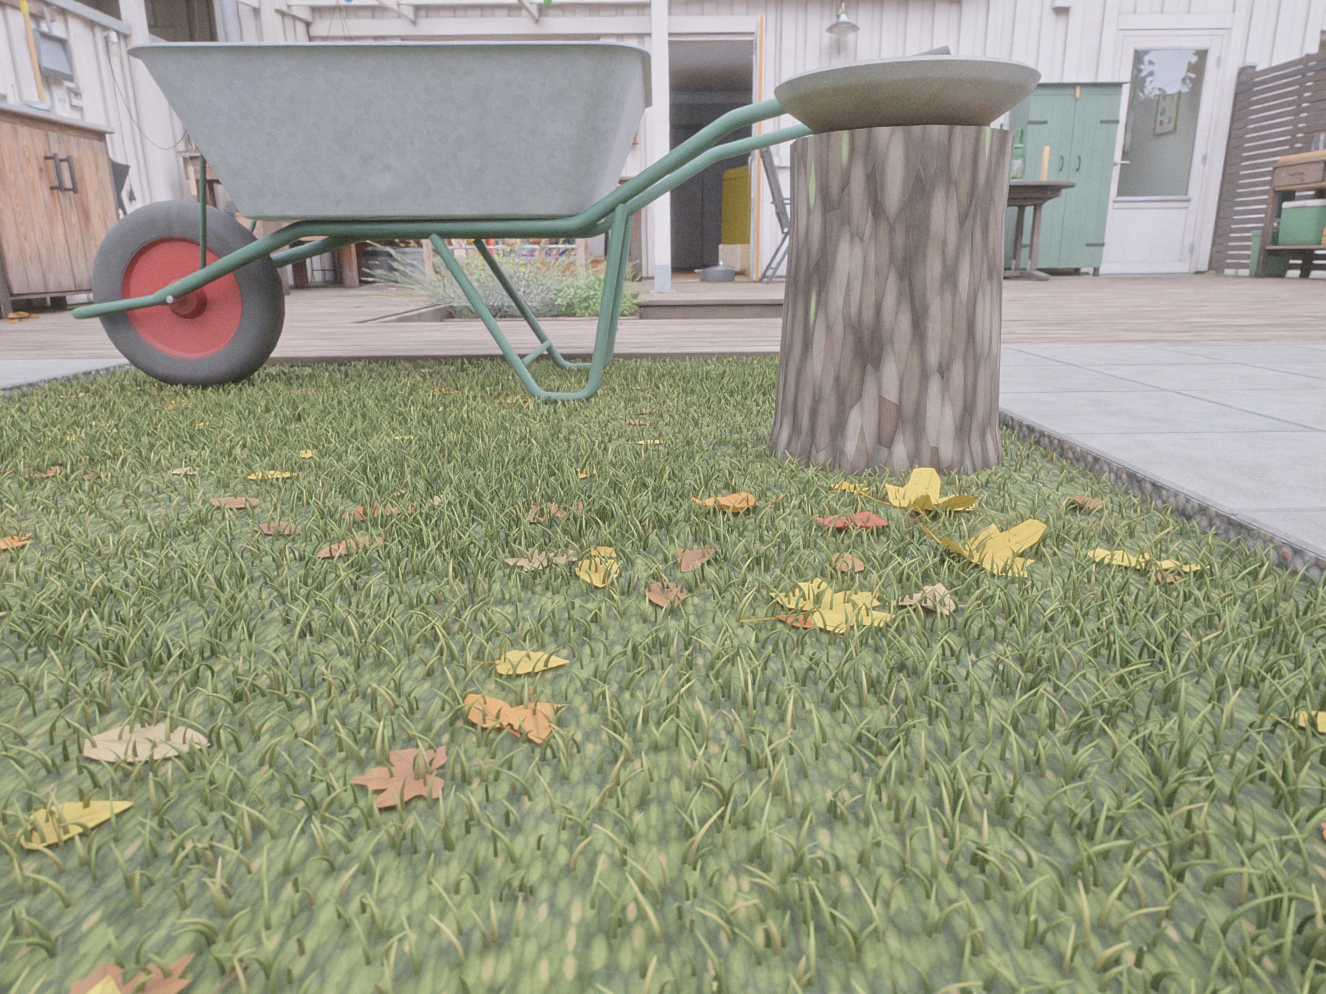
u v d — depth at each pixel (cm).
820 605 64.9
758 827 40.7
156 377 175.2
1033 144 753.2
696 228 1184.8
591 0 706.5
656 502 94.1
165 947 34.0
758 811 41.8
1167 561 73.6
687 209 1178.1
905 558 70.5
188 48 133.5
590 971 32.6
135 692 51.6
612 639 60.8
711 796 43.0
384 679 55.3
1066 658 57.2
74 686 52.2
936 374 101.8
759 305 465.4
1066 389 149.3
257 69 135.4
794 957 33.1
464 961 33.0
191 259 170.0
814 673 55.5
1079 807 41.9
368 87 137.1
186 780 44.5
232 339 172.8
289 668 53.6
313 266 765.6
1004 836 39.9
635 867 38.1
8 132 361.6
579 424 129.2
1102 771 44.7
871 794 43.1
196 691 54.1
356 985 32.1
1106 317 307.2
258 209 148.5
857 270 101.0
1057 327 270.1
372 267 782.9
